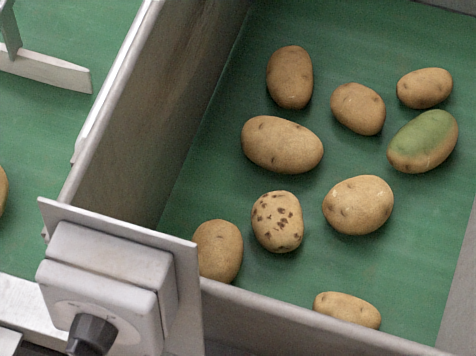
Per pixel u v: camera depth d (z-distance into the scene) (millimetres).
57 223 848
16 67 1544
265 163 1458
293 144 1446
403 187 1480
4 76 1565
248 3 1600
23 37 1598
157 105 1251
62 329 887
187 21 1273
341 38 1597
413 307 1397
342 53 1584
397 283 1413
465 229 1450
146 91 1190
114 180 1168
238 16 1559
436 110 1479
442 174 1489
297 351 1186
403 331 1382
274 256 1431
